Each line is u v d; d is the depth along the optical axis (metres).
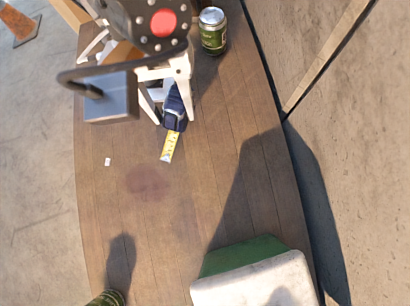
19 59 1.618
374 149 0.223
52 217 1.275
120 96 0.153
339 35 0.246
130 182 0.483
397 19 0.143
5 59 1.646
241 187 0.467
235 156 0.482
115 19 0.151
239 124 0.497
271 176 0.467
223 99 0.513
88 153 0.507
